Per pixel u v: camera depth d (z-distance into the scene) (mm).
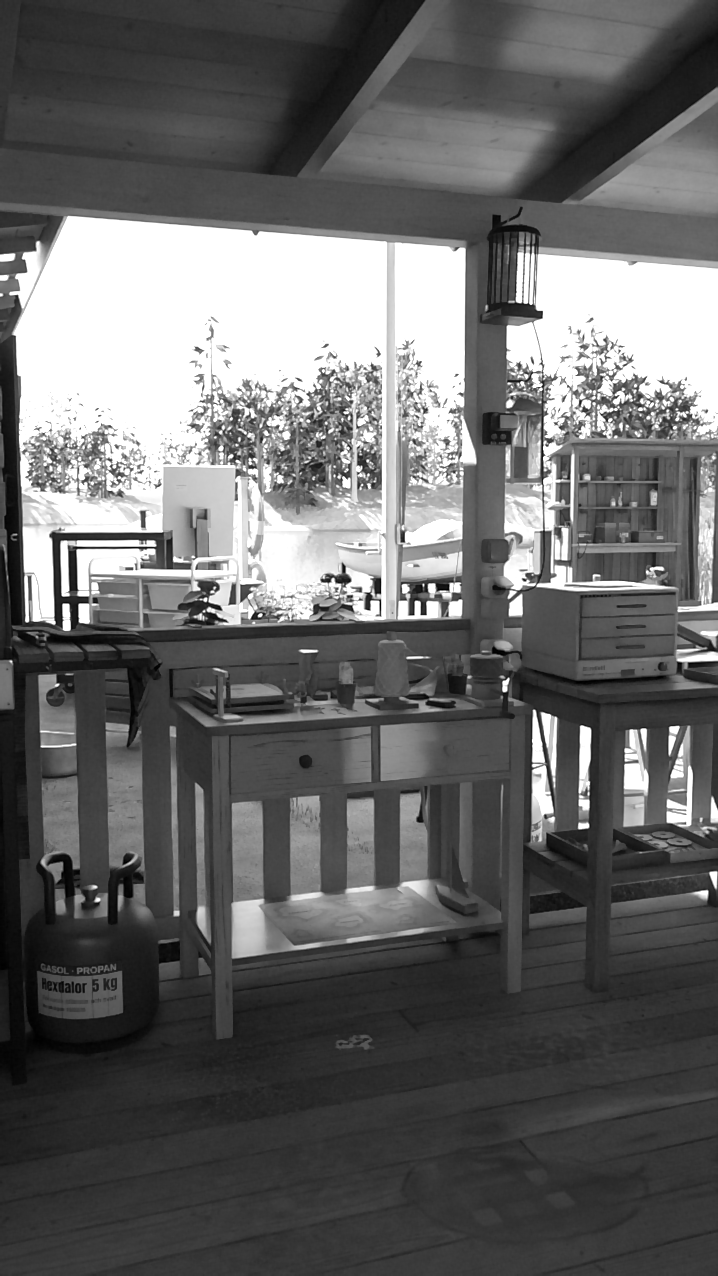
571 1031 2649
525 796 3199
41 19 2342
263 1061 2505
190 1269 1818
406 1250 1865
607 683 2913
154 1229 1920
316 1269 1818
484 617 3123
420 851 4044
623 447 13101
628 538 13793
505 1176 2069
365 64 2436
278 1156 2136
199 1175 2076
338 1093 2366
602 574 13726
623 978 2944
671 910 3446
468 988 2885
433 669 3118
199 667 2925
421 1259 1842
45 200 2668
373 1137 2200
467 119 2872
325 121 2689
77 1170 2092
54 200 2674
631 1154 2144
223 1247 1873
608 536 13369
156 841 2945
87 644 2477
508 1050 2553
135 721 2645
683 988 2882
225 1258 1845
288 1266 1825
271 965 3034
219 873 2566
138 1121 2260
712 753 3447
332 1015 2732
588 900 2859
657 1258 1843
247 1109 2304
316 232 2928
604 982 2860
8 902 2355
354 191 2912
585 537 13314
